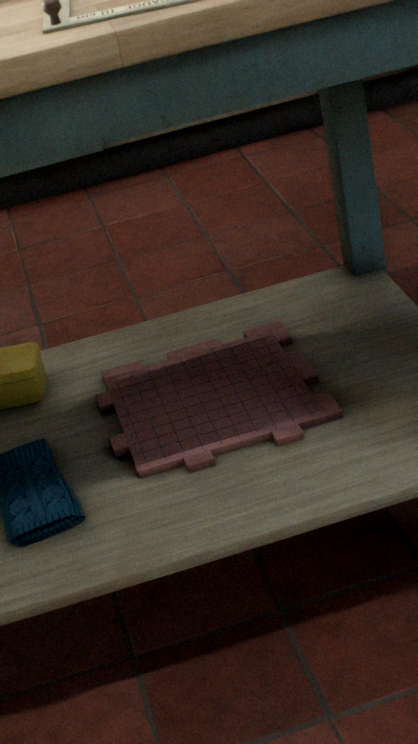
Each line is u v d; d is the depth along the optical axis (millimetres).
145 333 1862
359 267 1896
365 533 1694
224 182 2922
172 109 1135
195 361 1735
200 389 1666
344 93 1753
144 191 2966
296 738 1395
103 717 1478
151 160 3077
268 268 2473
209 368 1711
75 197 3018
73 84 1100
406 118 3081
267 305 1869
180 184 2962
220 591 1643
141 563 1381
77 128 1121
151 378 1716
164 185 2976
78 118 1117
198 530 1415
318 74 1156
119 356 1814
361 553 1659
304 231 2595
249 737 1410
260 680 1487
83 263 2663
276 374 1664
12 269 2705
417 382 1604
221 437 1554
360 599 1580
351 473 1457
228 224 2702
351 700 1432
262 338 1757
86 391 1742
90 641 1603
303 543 1700
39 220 2929
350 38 1147
